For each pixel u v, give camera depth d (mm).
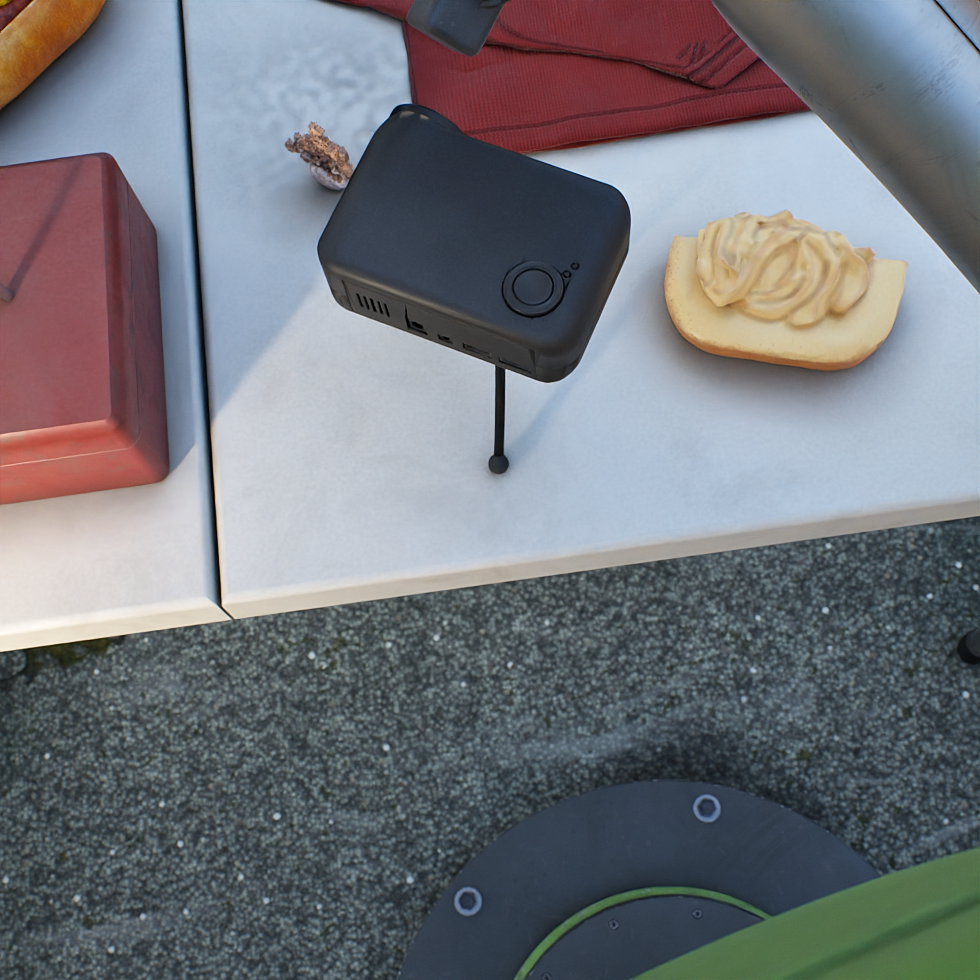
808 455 747
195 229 822
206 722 1460
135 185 821
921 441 747
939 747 1415
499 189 634
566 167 810
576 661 1461
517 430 760
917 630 1454
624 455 753
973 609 1458
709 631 1465
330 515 750
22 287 708
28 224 720
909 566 1476
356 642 1480
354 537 745
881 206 792
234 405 773
